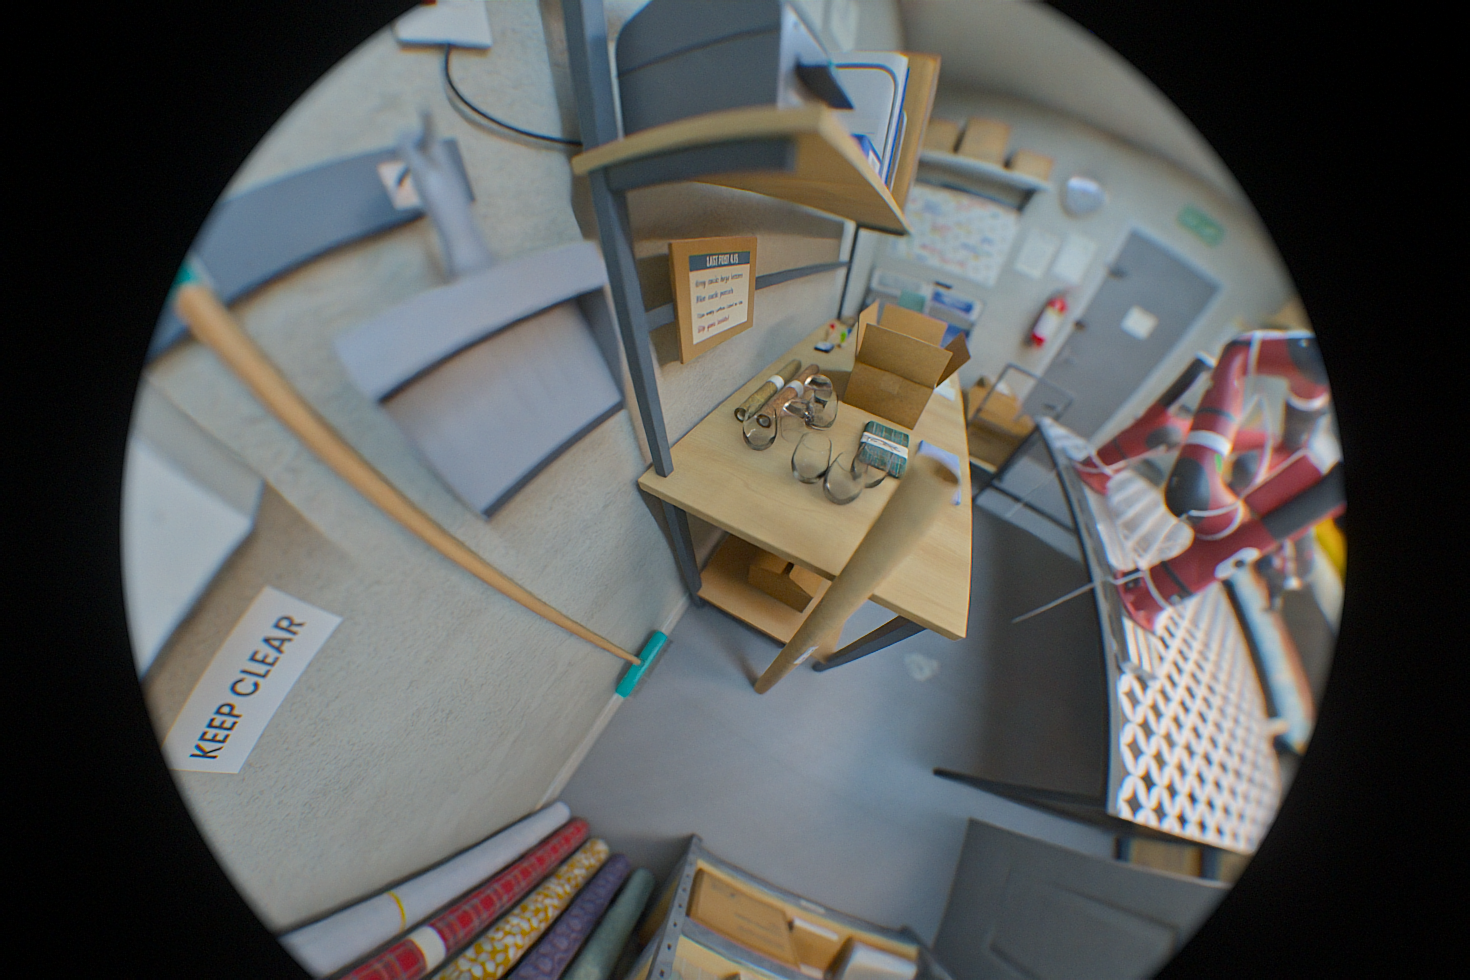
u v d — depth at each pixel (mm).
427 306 116
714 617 1297
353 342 87
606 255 257
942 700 1050
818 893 647
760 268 618
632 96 126
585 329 274
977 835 656
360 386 100
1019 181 757
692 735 1005
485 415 219
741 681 1135
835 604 427
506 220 177
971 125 646
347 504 167
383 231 100
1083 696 951
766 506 549
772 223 549
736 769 933
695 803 855
